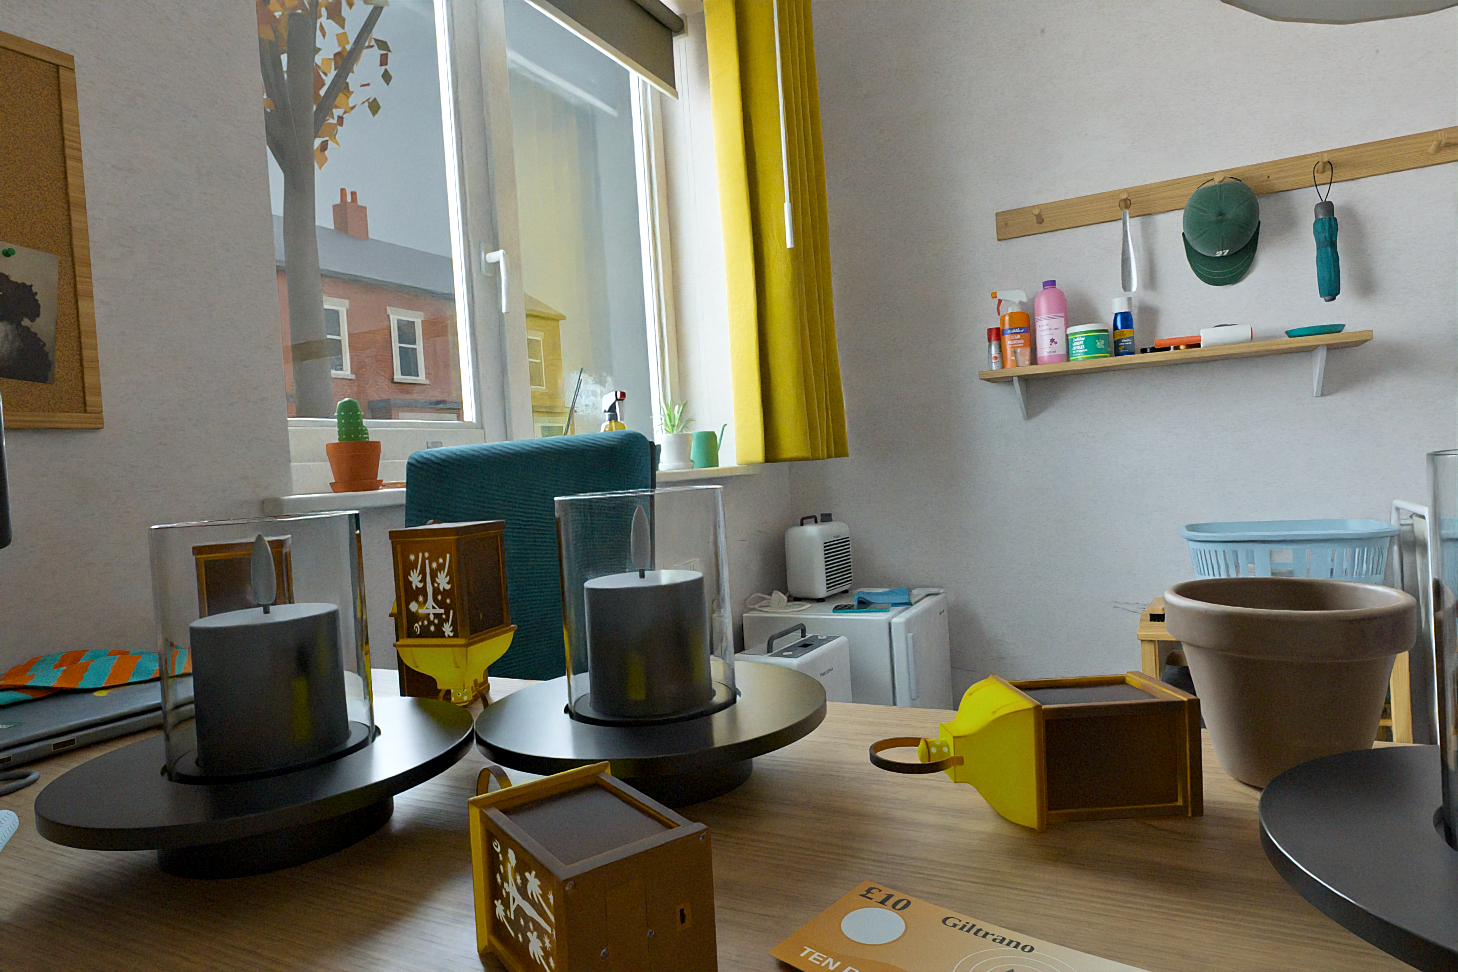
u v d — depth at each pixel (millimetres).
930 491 2644
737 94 2238
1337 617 409
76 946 373
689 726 474
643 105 2540
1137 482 2380
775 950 329
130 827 380
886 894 367
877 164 2670
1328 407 2172
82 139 1038
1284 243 2197
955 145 2559
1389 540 1936
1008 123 2488
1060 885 370
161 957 359
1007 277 2510
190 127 1154
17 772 610
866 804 469
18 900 421
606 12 2225
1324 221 2104
